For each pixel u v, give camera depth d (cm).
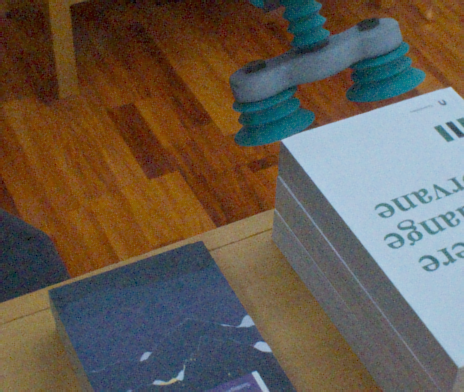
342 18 232.4
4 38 223.3
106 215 183.8
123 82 212.5
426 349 55.0
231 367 58.0
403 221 60.0
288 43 224.5
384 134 65.8
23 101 207.1
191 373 57.6
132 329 59.7
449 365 53.1
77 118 203.6
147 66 216.8
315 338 64.9
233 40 224.7
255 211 185.6
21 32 225.1
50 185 189.1
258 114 37.3
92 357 58.1
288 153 64.6
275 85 36.8
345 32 38.3
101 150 196.7
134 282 62.4
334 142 65.0
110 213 184.2
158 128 201.9
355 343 63.6
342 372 63.0
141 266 63.4
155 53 220.3
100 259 175.9
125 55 219.5
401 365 58.4
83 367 57.5
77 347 58.6
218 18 230.9
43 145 197.3
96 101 207.7
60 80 204.3
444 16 234.7
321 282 65.6
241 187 190.2
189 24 228.8
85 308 60.7
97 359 58.0
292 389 57.0
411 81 37.7
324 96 210.9
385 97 37.4
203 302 61.5
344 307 63.4
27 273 139.5
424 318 54.6
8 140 198.1
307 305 66.9
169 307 61.1
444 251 58.3
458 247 58.6
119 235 180.3
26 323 65.1
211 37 225.3
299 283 68.3
